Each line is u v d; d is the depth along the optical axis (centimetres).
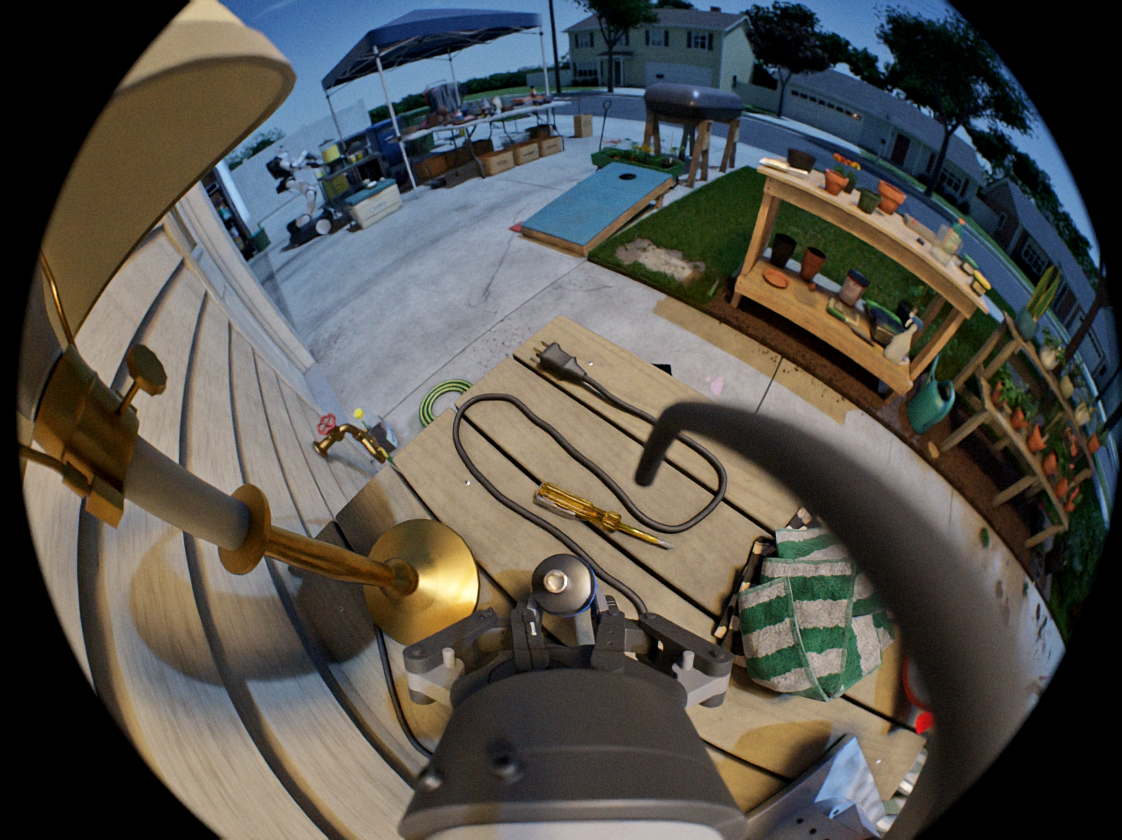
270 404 57.4
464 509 29.1
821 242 208.5
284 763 6.5
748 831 7.9
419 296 193.4
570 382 36.5
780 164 97.4
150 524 9.9
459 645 11.1
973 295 54.5
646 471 6.2
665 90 204.7
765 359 145.9
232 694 7.9
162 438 16.1
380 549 25.7
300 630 21.0
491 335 165.7
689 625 22.1
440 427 34.4
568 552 26.5
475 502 29.5
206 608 11.6
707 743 16.9
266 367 69.1
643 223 216.6
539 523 27.5
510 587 25.0
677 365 146.7
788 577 18.8
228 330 53.3
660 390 35.2
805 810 7.4
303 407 84.2
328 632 21.8
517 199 273.0
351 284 217.4
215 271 83.5
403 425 138.3
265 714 9.0
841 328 120.1
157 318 21.6
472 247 223.2
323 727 12.4
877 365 112.8
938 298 87.2
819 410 127.4
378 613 22.4
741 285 146.7
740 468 29.4
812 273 134.3
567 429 33.3
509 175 324.6
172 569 10.0
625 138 416.4
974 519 78.1
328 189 378.1
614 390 35.5
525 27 253.8
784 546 21.8
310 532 39.1
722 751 16.0
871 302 123.7
